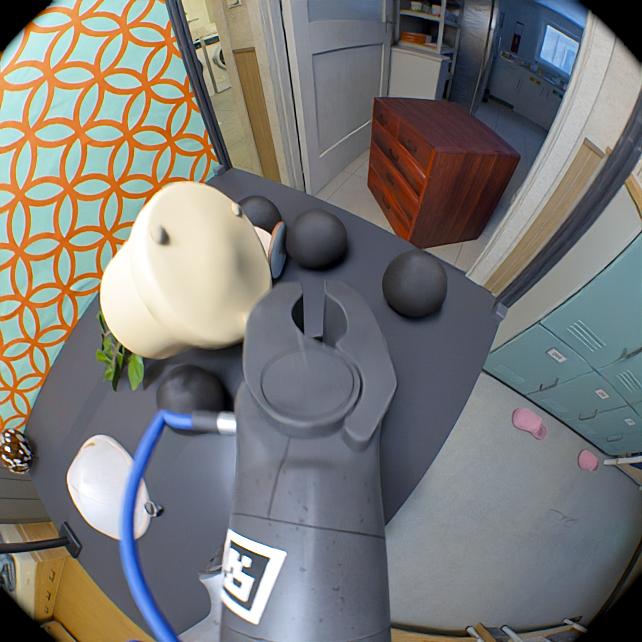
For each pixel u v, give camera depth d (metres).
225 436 0.286
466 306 0.333
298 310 0.163
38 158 0.158
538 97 1.819
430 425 0.277
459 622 0.475
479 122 0.838
